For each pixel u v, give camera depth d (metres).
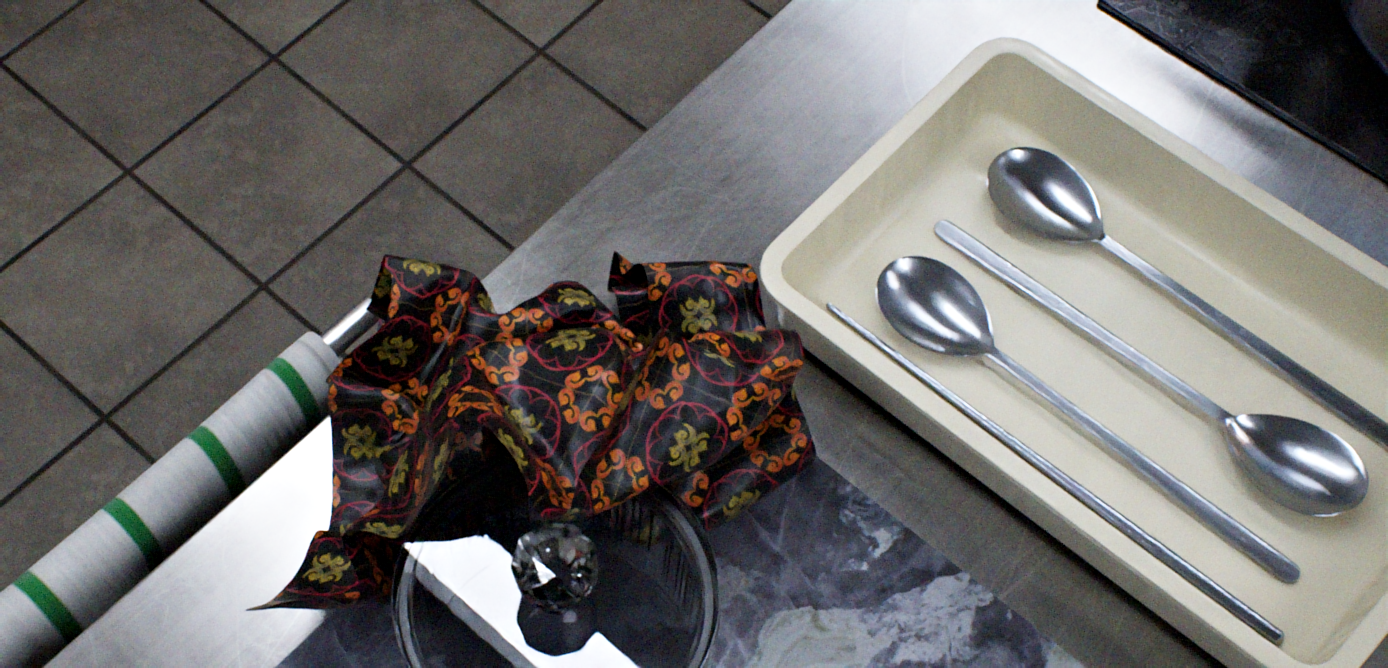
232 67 1.971
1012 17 0.915
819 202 0.810
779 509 0.787
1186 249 0.846
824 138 0.881
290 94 1.954
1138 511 0.785
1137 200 0.854
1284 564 0.770
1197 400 0.802
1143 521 0.783
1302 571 0.772
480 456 0.721
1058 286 0.838
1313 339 0.824
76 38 1.988
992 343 0.816
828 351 0.803
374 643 0.759
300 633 0.762
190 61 1.974
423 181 1.902
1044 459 0.793
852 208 0.824
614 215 0.861
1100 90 0.837
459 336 0.788
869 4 0.920
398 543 0.725
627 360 0.703
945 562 0.776
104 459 1.750
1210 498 0.788
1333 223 0.857
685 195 0.866
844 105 0.890
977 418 0.802
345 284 1.842
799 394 0.815
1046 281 0.839
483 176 1.905
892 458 0.800
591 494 0.664
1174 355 0.821
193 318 1.824
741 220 0.859
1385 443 0.797
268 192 1.895
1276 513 0.785
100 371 1.795
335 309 1.829
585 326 0.796
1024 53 0.848
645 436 0.676
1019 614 0.766
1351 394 0.811
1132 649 0.759
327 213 1.883
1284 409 0.808
